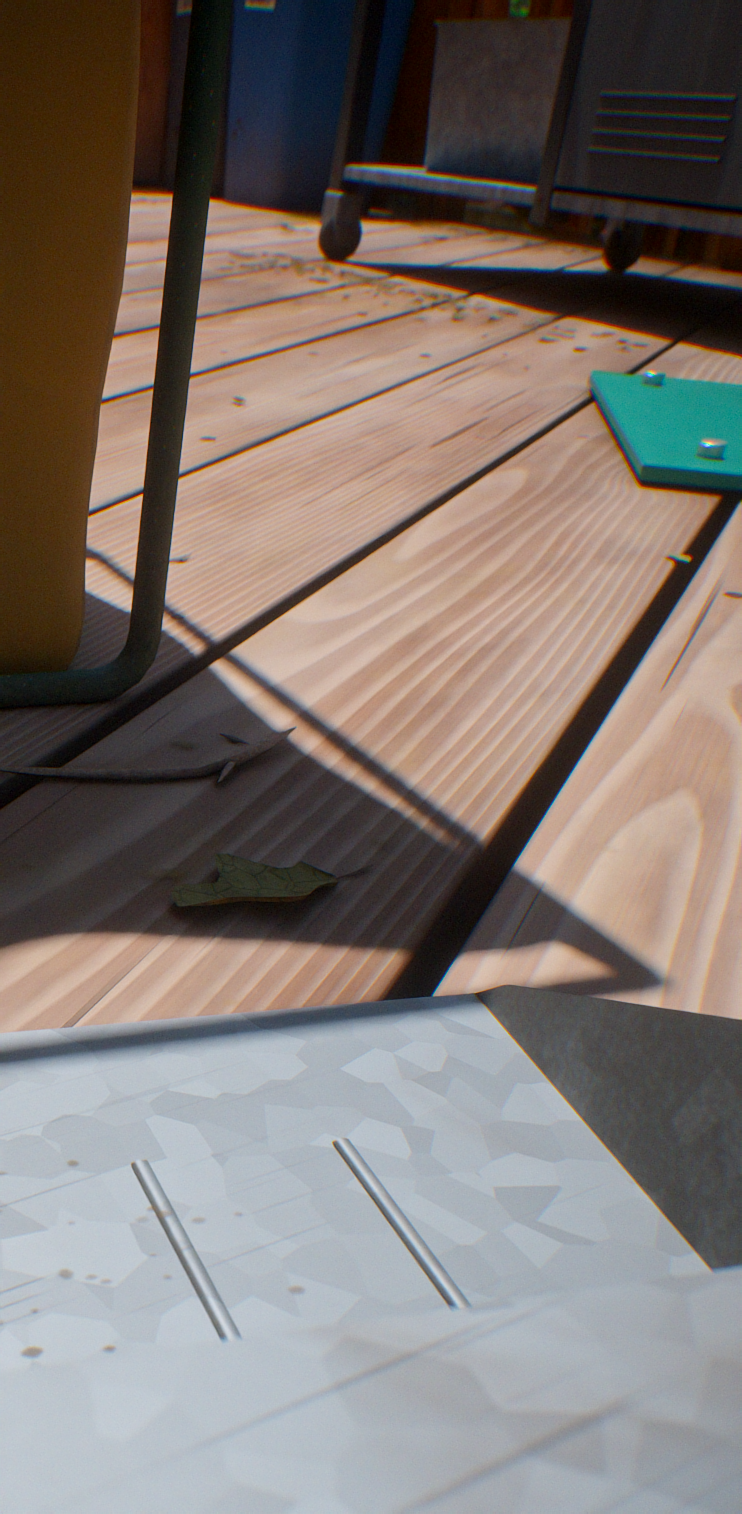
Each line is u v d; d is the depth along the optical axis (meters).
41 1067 0.377
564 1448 0.168
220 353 1.493
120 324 1.640
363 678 0.658
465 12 3.439
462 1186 0.344
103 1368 0.174
